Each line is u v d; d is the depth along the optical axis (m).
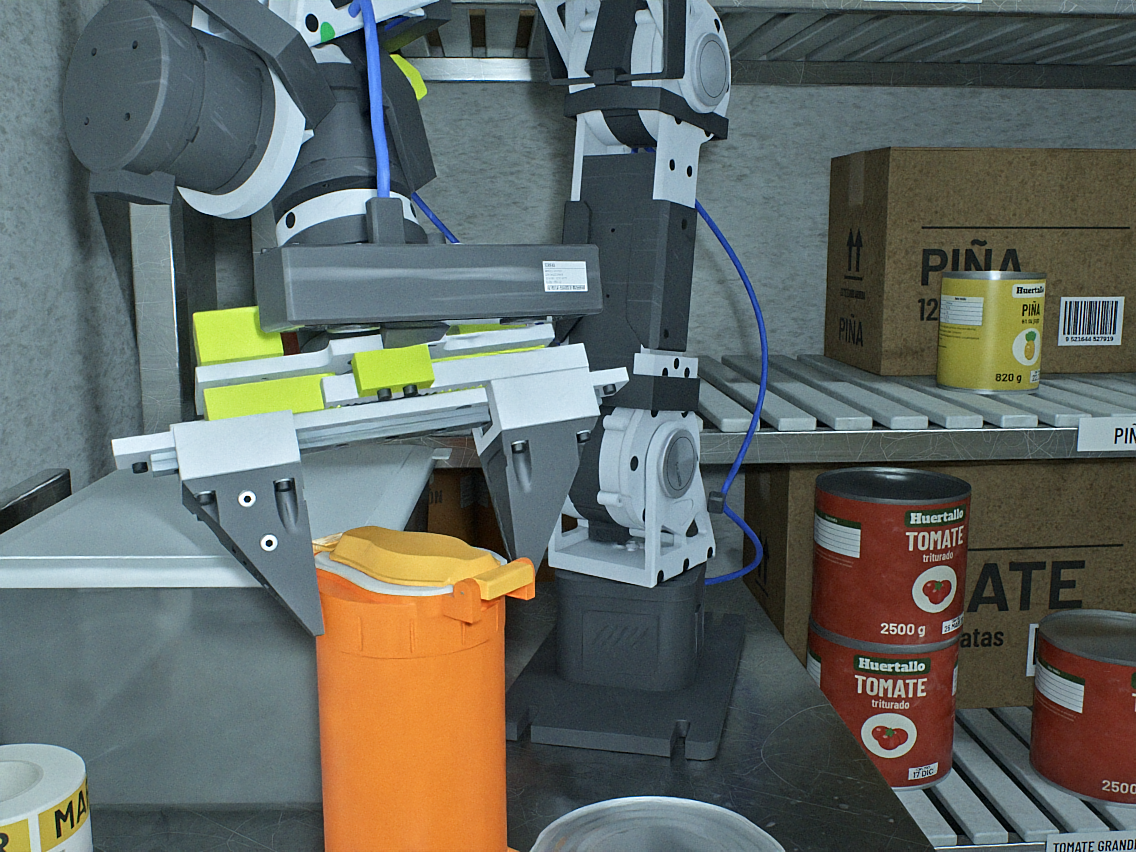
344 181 0.446
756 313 0.798
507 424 0.442
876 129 1.471
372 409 0.437
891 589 1.102
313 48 0.443
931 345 1.253
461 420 0.453
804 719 0.655
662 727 0.621
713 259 1.483
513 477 0.445
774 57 1.372
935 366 1.257
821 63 1.393
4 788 0.492
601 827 0.345
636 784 0.578
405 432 0.444
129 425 1.090
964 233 1.235
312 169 0.443
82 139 0.398
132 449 0.405
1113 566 1.319
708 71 0.642
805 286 1.498
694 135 0.656
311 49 0.443
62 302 0.922
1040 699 1.161
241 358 0.414
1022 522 1.299
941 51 1.359
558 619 0.686
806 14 1.093
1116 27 1.159
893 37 1.242
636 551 0.692
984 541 1.298
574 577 0.676
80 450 0.959
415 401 0.444
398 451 0.781
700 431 0.973
